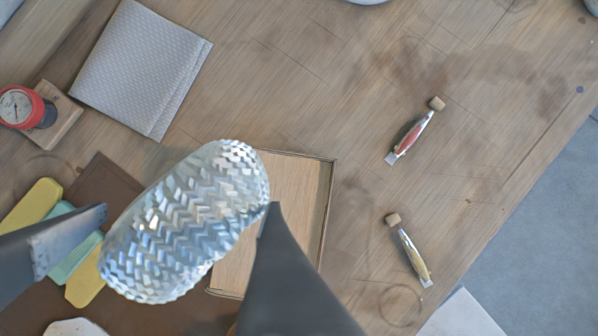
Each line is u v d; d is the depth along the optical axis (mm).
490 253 1413
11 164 584
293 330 59
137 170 580
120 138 582
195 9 586
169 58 577
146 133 573
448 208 569
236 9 584
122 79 572
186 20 585
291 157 420
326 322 61
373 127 575
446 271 566
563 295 1404
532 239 1412
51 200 559
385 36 579
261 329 60
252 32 583
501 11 577
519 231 1413
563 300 1403
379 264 569
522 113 571
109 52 559
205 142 579
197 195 125
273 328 60
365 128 575
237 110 580
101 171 579
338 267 570
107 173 578
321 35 581
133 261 123
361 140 575
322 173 418
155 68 576
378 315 566
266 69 581
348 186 573
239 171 136
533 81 573
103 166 579
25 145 584
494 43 575
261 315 64
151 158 580
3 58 519
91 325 562
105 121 583
